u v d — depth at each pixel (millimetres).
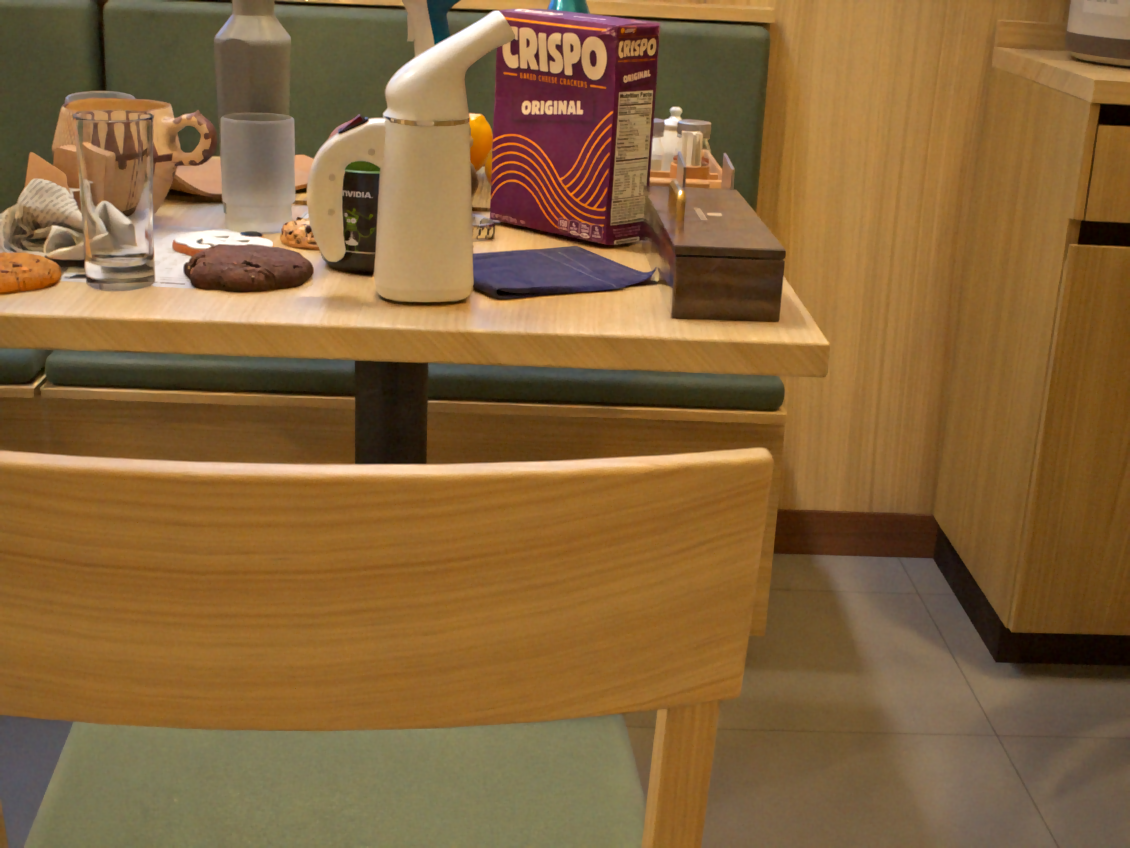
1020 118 2219
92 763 1105
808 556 2629
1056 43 2338
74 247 1305
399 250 1244
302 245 1435
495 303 1280
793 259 2468
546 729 1181
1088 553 2156
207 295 1264
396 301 1268
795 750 2021
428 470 681
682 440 2098
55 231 1315
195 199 1633
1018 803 1922
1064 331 2047
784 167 2418
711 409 2067
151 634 705
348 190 1324
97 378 2026
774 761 1993
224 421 2073
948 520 2521
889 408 2556
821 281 2481
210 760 1117
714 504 719
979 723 2109
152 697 722
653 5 2274
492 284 1296
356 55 2263
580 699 752
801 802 1904
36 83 2264
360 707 730
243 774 1101
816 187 2430
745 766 1979
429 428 2084
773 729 2071
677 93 2293
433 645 718
